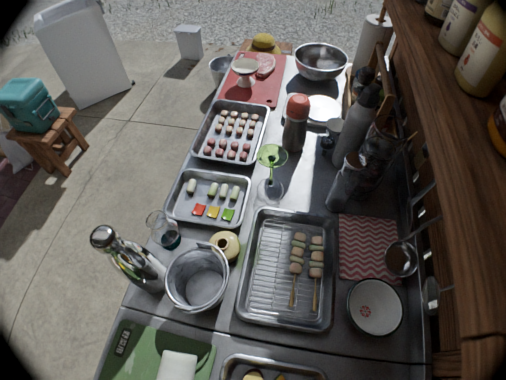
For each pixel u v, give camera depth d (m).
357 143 0.668
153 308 0.553
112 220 1.609
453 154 0.201
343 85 1.010
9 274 1.379
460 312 0.158
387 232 0.655
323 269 0.602
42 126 1.463
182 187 0.727
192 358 0.451
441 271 0.497
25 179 1.788
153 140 1.999
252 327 0.536
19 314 1.253
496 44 0.212
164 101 2.267
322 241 0.606
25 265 1.420
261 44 1.833
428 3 0.359
